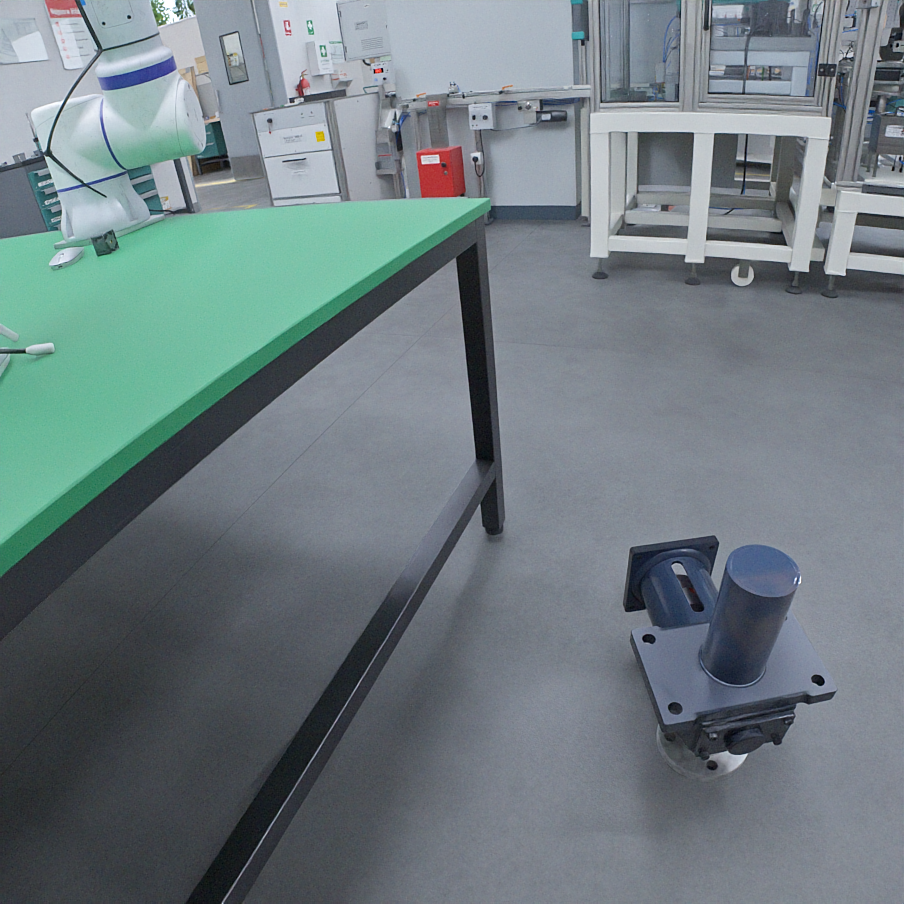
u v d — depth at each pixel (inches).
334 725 31.14
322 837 33.90
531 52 127.34
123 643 48.09
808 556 48.31
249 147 292.50
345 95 132.59
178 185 223.40
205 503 63.66
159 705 42.70
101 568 56.36
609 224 104.10
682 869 30.11
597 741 37.52
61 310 29.33
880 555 47.17
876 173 87.72
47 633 49.55
